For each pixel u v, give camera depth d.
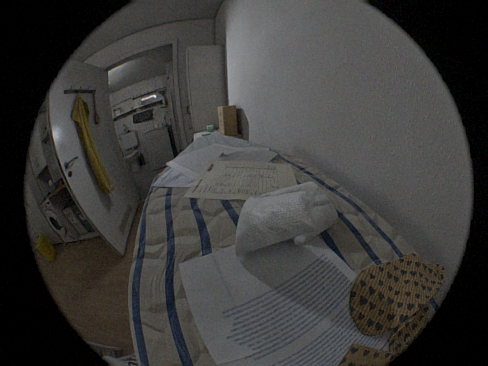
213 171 0.309
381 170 0.182
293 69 0.296
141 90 1.962
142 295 0.086
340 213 0.187
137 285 0.094
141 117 2.293
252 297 0.103
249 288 0.110
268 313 0.088
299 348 0.054
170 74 1.590
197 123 1.079
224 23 0.530
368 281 0.088
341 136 0.255
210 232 0.171
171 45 0.754
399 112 0.106
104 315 0.321
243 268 0.129
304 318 0.079
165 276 0.114
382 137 0.160
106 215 0.821
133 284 0.094
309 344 0.055
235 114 0.794
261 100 0.533
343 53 0.139
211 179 0.279
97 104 0.606
